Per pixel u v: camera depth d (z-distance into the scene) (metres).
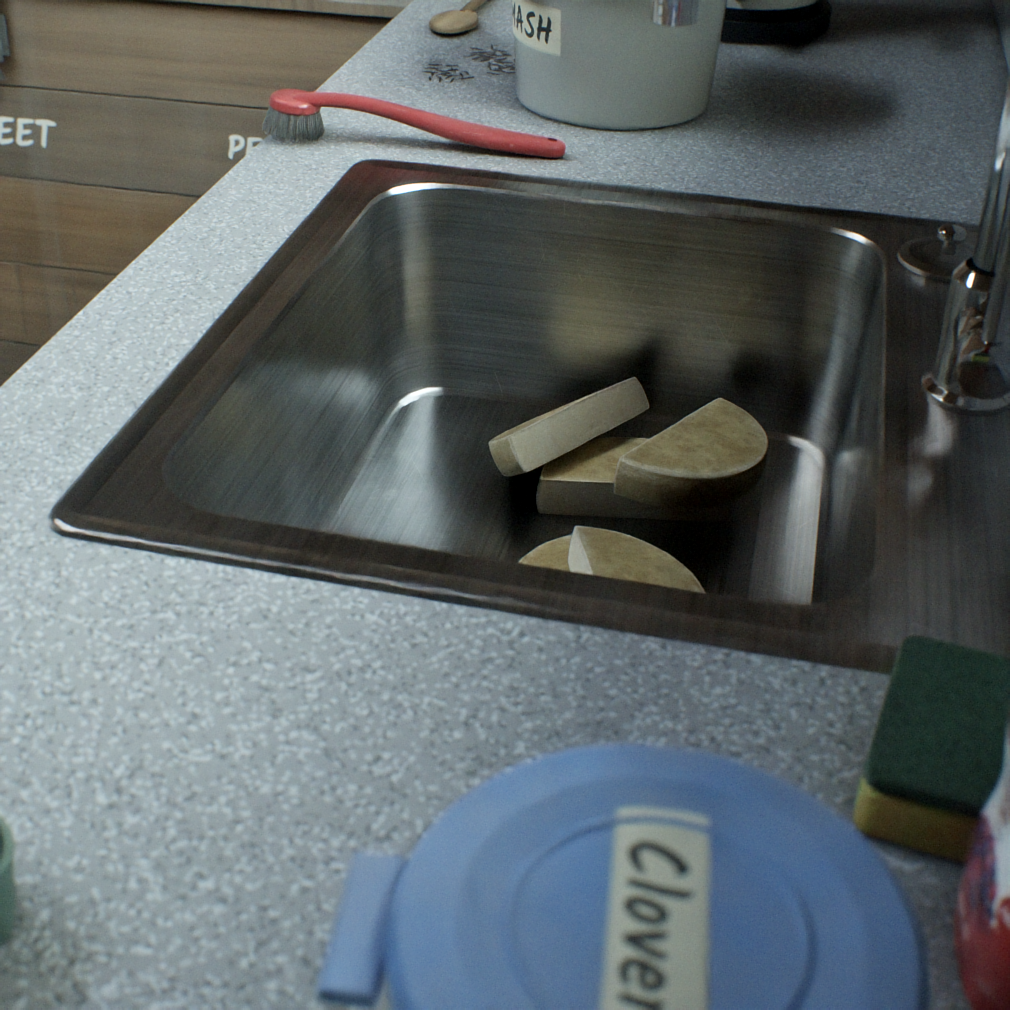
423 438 1.153
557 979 0.368
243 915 0.537
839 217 1.098
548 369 1.188
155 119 2.108
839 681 0.653
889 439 0.826
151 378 0.880
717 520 1.061
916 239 1.052
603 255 1.135
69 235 2.242
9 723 0.622
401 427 1.167
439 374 1.212
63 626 0.679
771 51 1.466
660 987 0.365
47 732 0.618
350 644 0.671
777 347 1.133
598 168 1.182
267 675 0.652
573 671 0.657
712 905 0.389
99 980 0.511
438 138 1.236
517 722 0.629
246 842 0.568
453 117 1.281
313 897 0.545
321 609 0.693
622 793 0.422
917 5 1.631
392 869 0.412
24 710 0.629
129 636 0.674
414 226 1.154
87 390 0.866
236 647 0.668
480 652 0.668
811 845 0.404
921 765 0.562
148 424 0.828
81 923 0.532
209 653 0.664
